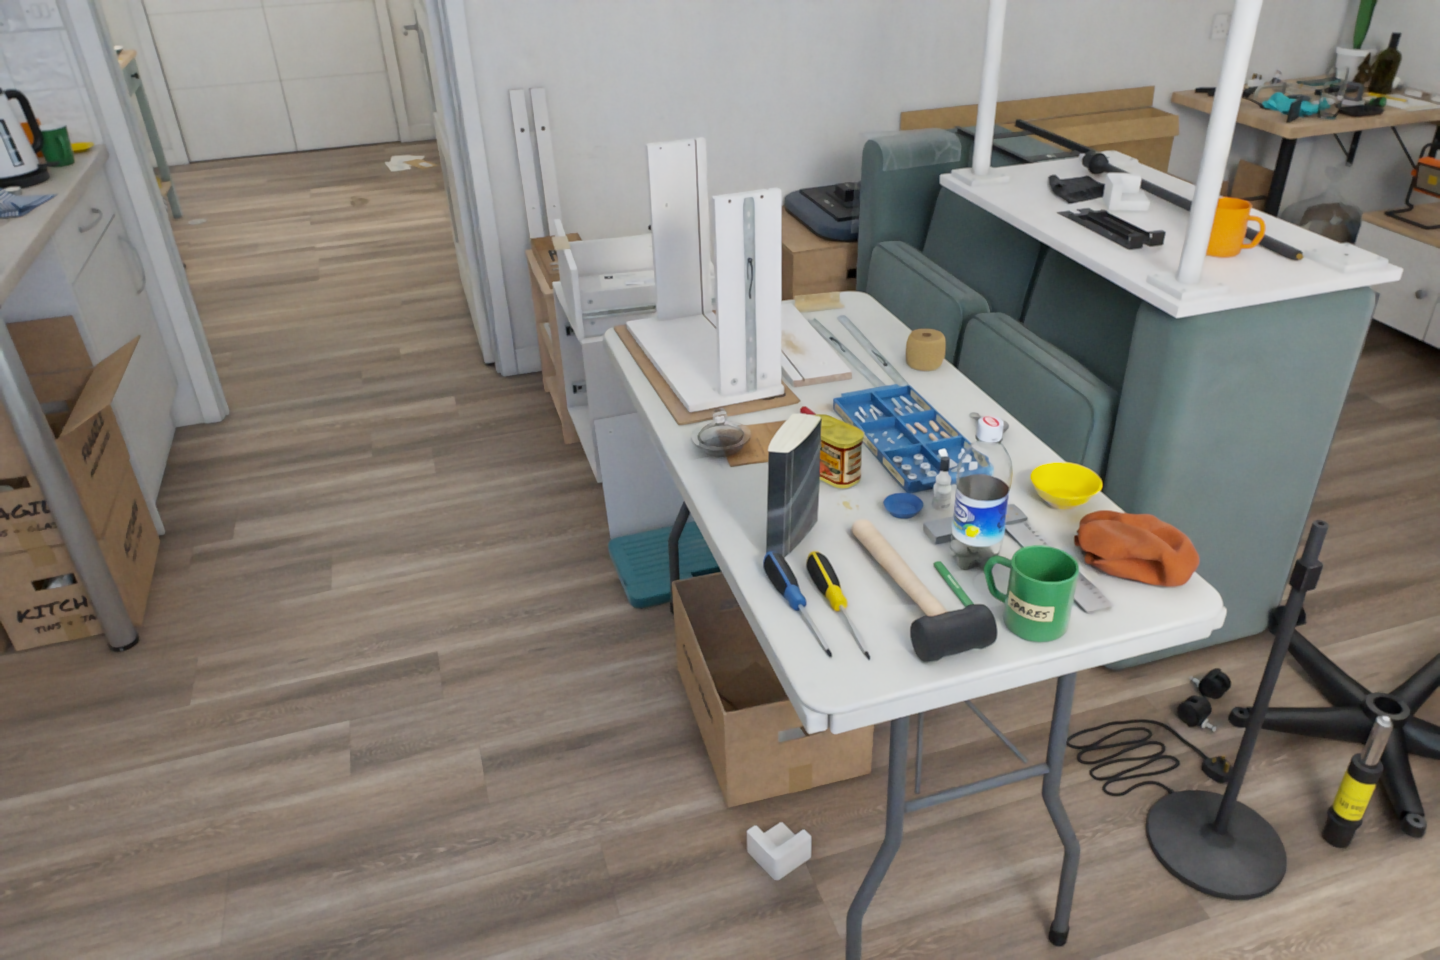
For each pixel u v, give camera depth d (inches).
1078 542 58.31
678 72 132.38
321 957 70.55
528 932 71.74
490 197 132.47
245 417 137.19
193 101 241.30
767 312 71.36
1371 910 71.44
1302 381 79.54
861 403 73.50
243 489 121.92
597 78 129.75
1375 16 153.90
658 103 133.55
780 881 74.67
